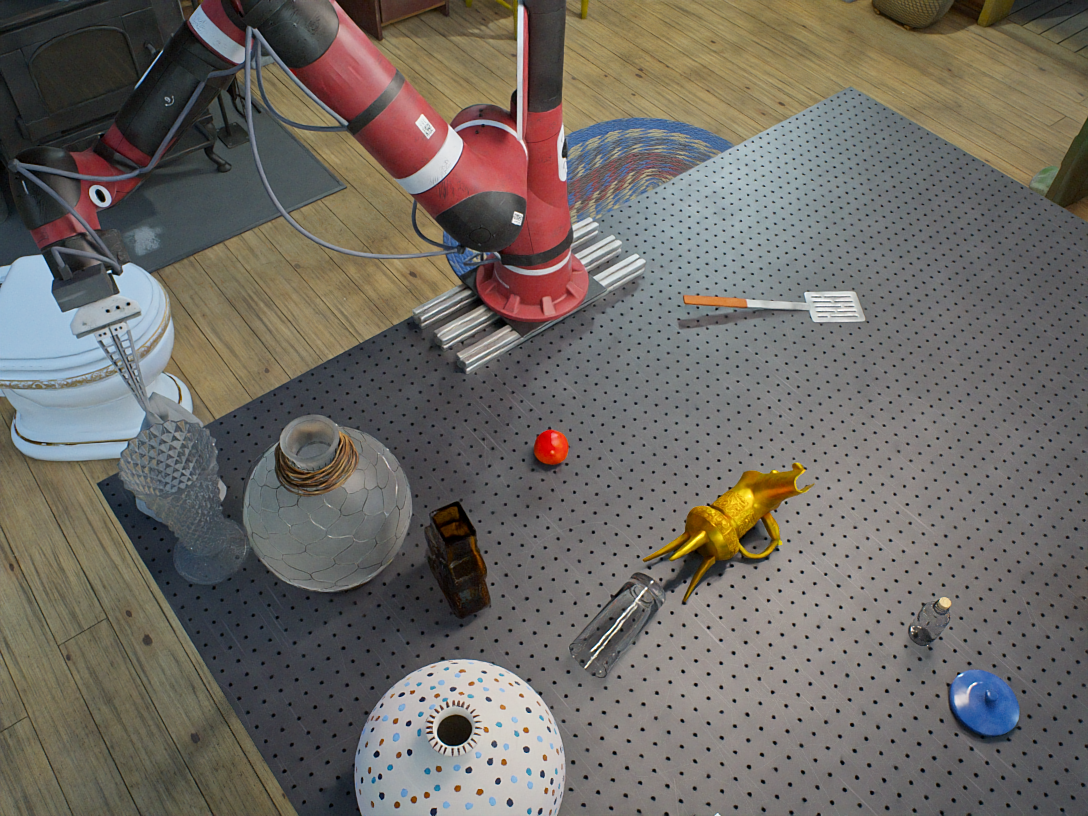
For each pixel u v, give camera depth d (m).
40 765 2.014
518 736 1.026
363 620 1.345
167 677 2.149
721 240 1.888
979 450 1.560
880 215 1.949
